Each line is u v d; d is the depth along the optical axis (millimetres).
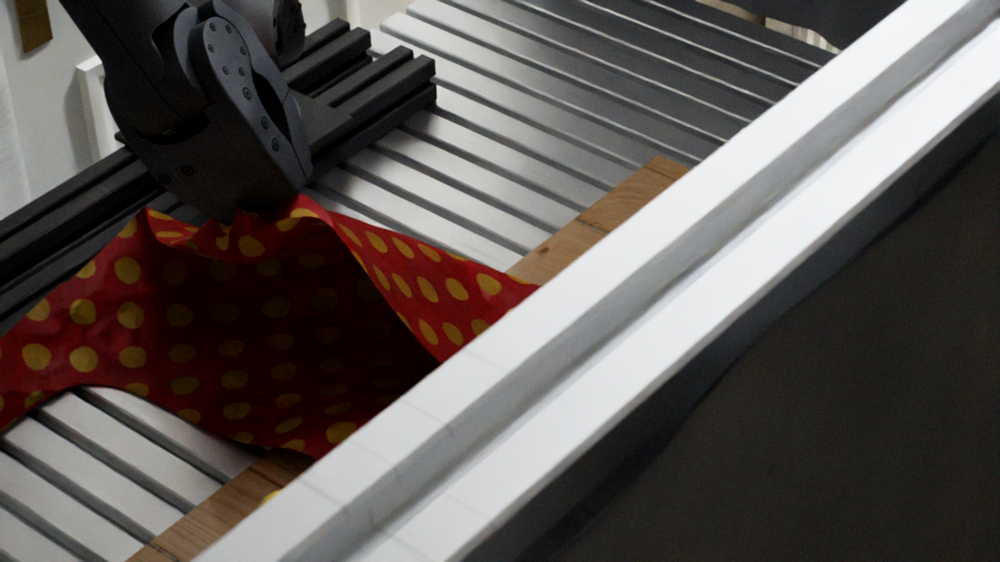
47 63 1880
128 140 1274
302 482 408
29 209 1566
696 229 472
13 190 1846
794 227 470
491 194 1636
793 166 498
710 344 441
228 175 1272
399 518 412
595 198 1629
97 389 1463
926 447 535
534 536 412
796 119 504
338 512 401
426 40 1820
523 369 435
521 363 435
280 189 1280
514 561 424
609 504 436
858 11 1761
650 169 1655
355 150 1681
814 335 459
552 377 445
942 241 490
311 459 1398
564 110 1728
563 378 444
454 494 404
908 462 529
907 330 494
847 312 466
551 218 1609
